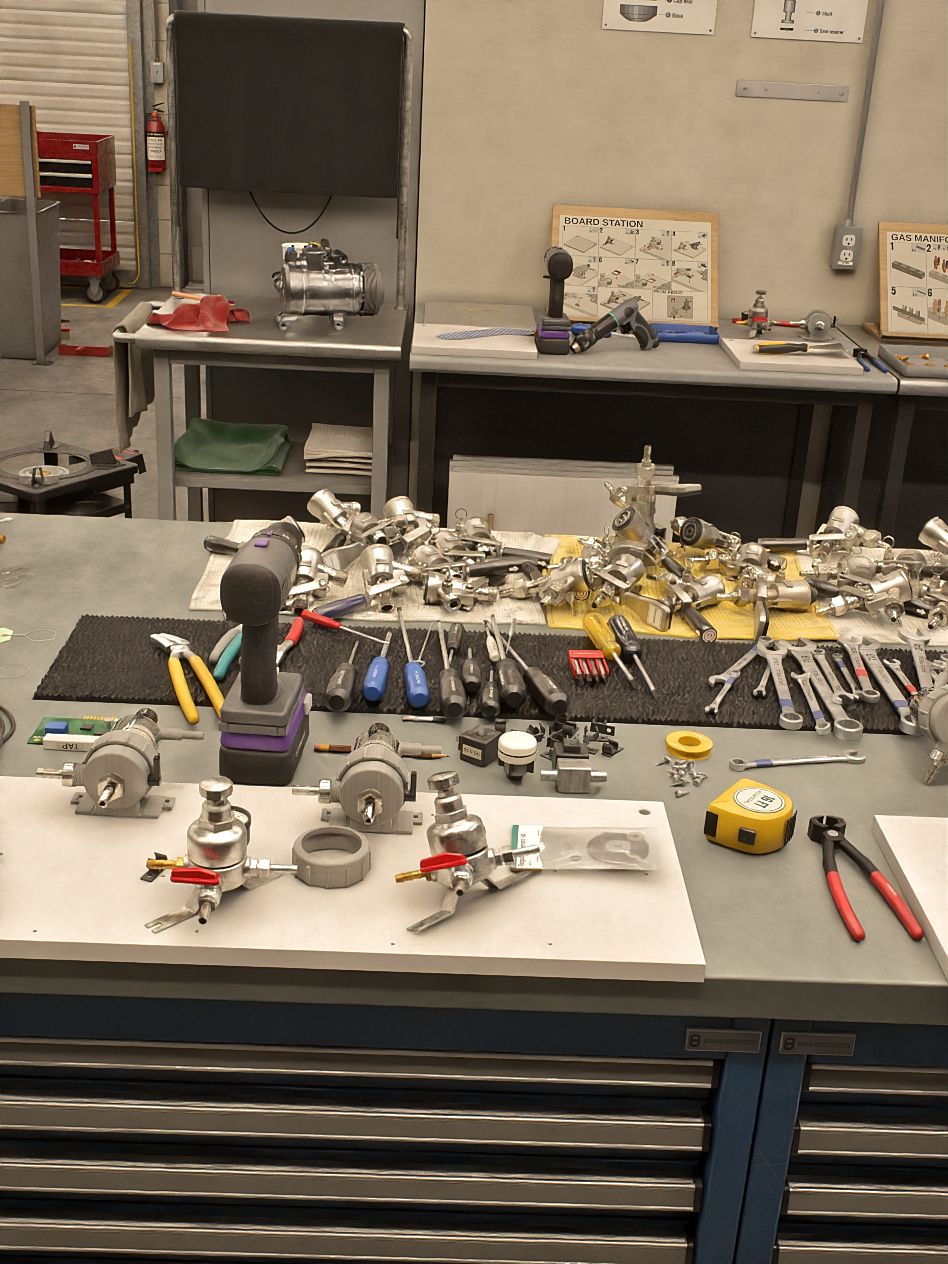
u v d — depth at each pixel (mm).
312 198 4076
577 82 3956
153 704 1698
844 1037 1326
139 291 8914
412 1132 1378
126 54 8514
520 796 1504
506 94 3966
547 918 1303
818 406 4314
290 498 4417
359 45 3807
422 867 1266
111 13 8439
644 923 1304
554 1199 1412
